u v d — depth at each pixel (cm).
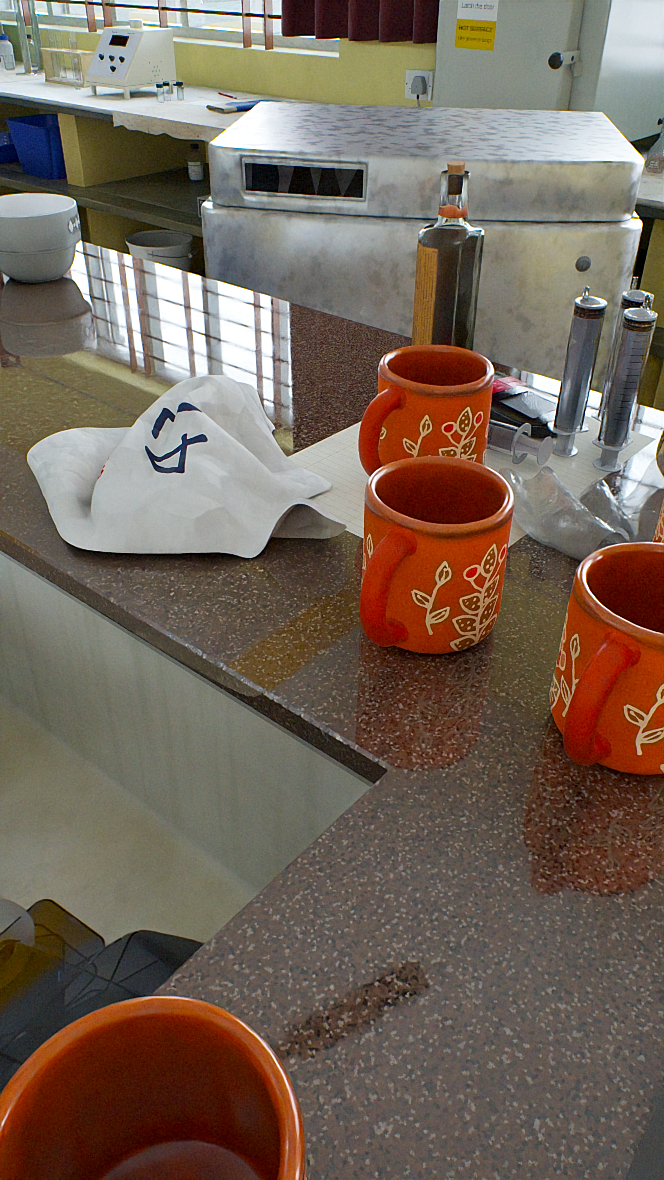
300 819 55.3
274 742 53.2
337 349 93.7
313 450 74.9
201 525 61.6
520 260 146.5
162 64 347.8
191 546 60.7
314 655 53.3
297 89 349.5
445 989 36.4
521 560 61.9
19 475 70.8
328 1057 34.1
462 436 64.8
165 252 357.4
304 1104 32.7
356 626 55.7
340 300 153.3
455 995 36.2
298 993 36.2
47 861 67.3
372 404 62.9
